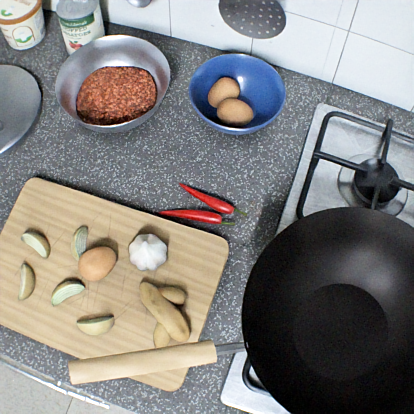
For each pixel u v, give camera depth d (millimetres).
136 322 716
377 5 706
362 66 836
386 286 690
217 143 850
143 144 847
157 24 920
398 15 706
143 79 856
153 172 828
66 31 856
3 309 716
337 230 678
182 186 813
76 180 820
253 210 805
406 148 849
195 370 708
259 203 810
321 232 675
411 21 705
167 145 847
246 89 874
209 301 730
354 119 849
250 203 809
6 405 1517
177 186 819
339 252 695
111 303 725
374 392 625
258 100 867
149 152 842
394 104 887
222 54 925
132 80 855
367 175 797
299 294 692
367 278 699
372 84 865
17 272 739
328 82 906
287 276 679
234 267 769
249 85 871
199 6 844
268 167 834
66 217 775
